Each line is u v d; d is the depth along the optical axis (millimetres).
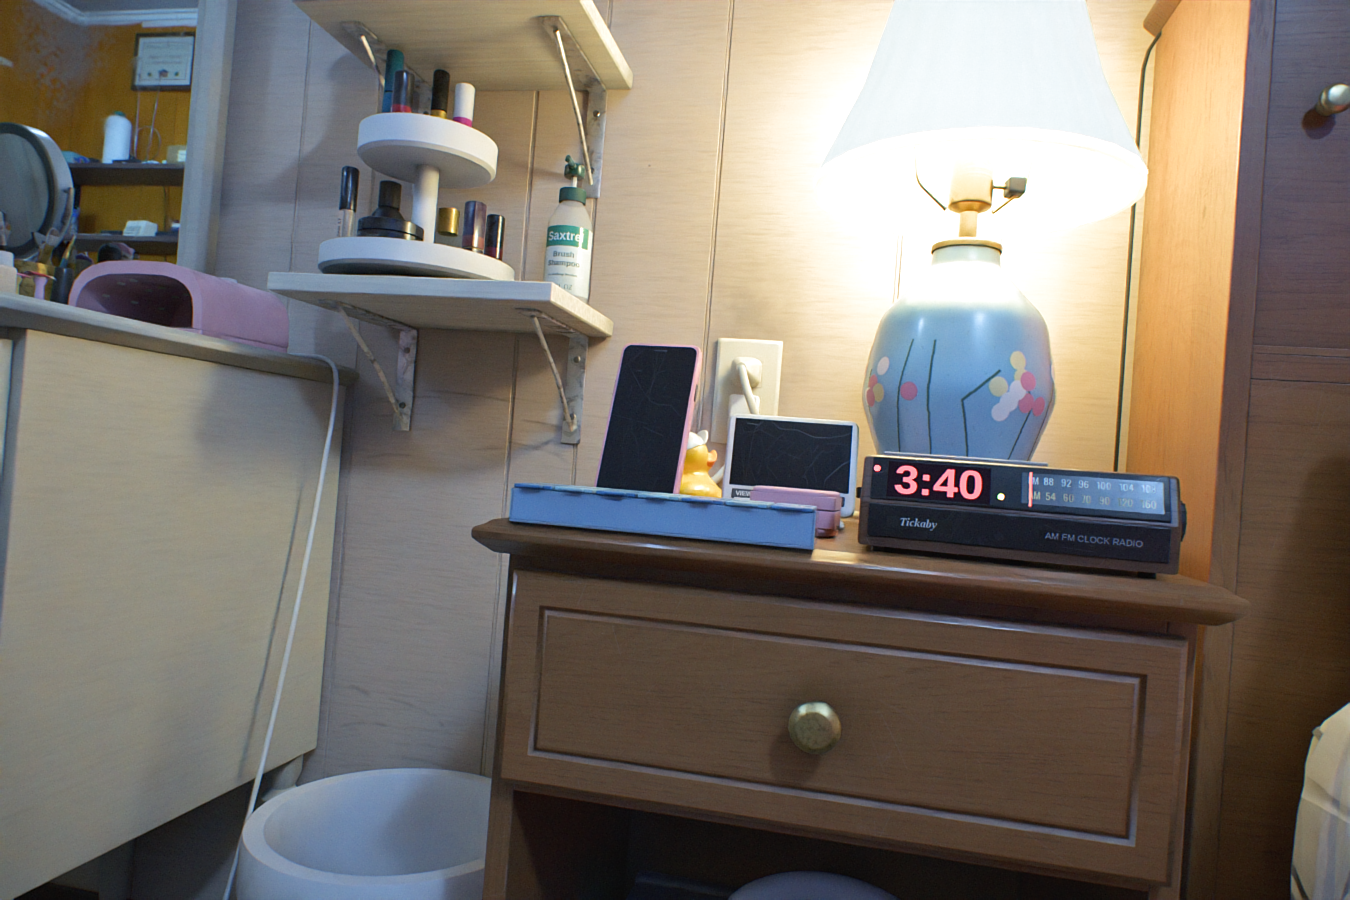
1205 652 640
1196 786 639
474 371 1012
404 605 1022
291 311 1062
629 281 978
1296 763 628
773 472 766
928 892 880
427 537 1018
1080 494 522
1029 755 512
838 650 535
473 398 1011
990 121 635
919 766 524
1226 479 640
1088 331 881
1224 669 637
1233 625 639
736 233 955
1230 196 653
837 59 939
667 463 737
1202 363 683
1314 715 626
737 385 938
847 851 897
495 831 594
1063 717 508
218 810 1063
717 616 551
